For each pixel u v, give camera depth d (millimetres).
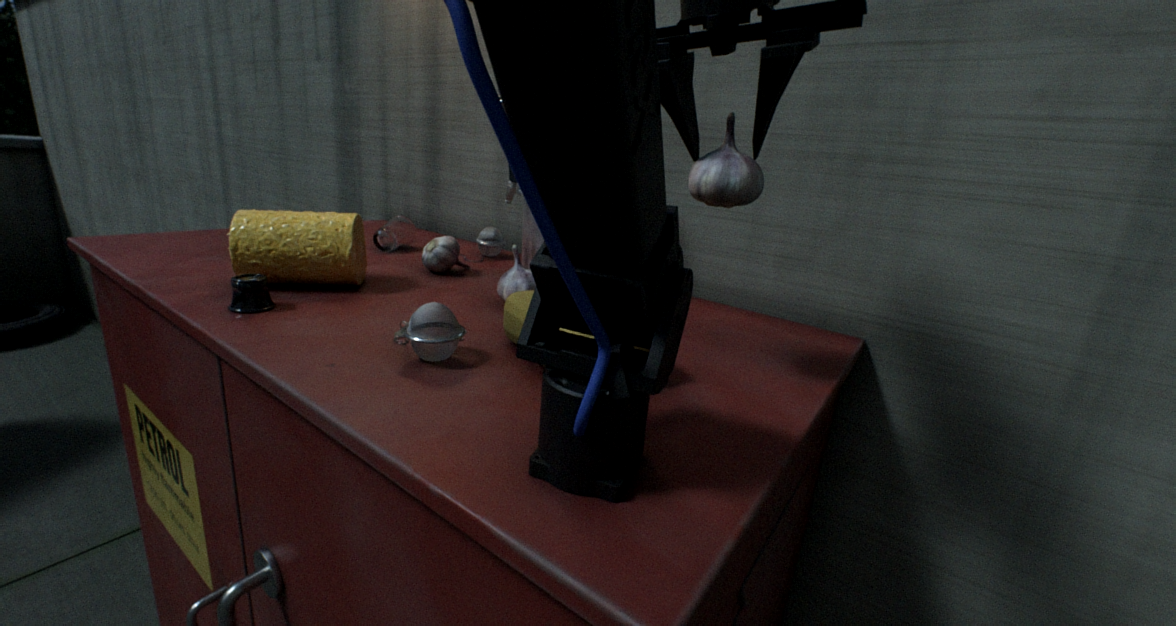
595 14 154
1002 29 466
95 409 2131
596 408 255
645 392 252
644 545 240
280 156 1322
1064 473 497
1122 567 484
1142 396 455
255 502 482
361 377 380
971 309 517
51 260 3194
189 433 573
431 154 968
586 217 220
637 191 208
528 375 408
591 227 224
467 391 373
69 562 1406
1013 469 521
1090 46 435
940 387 546
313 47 1140
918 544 586
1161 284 436
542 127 193
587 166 199
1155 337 444
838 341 560
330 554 399
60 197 3014
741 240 645
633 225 217
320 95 1158
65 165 2787
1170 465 453
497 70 183
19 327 2610
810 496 608
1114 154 439
